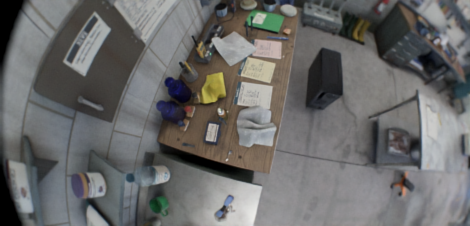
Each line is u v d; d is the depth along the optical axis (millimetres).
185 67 824
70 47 166
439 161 730
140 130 644
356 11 1893
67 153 234
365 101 1803
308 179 1561
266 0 991
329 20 1875
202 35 982
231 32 985
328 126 1714
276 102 853
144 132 678
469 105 1456
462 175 1343
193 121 822
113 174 326
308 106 1742
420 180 1475
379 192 1484
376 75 1920
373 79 1898
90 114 288
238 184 740
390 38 1654
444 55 1110
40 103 121
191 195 717
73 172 252
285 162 1611
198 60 895
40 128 124
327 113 1755
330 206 1471
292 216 1452
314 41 2036
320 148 1649
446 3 640
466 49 873
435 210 1259
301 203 1491
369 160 1601
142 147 673
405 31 1291
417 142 1417
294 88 1832
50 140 164
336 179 1554
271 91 868
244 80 886
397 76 1938
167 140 792
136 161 630
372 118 1743
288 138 1678
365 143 1658
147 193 703
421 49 1333
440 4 749
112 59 333
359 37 2047
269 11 1041
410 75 1965
